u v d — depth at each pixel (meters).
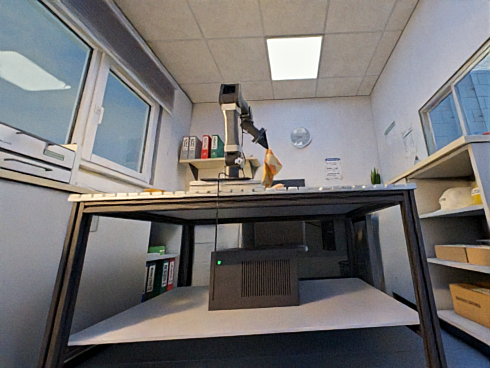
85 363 0.984
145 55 1.961
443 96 1.659
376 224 1.949
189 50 2.196
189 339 1.179
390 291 1.717
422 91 1.828
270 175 1.240
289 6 1.819
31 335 0.754
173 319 0.848
